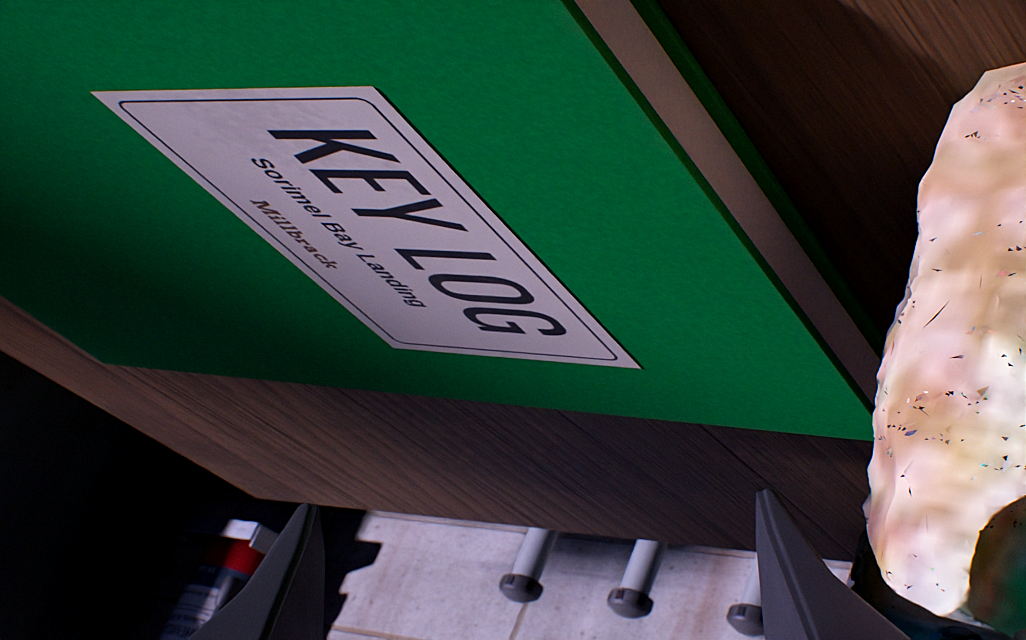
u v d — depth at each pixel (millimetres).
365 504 668
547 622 2269
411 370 445
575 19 264
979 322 251
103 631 2646
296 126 329
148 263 428
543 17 267
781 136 313
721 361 376
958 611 240
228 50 308
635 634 2185
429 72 294
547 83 285
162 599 2690
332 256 386
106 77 334
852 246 345
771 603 260
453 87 296
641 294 355
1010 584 245
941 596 242
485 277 371
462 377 438
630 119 288
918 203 276
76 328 500
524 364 415
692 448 490
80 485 2606
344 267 390
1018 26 262
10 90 354
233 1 291
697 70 298
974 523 241
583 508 582
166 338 483
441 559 2433
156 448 2719
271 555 258
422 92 301
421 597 2411
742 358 371
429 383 450
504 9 268
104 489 2641
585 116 292
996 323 249
